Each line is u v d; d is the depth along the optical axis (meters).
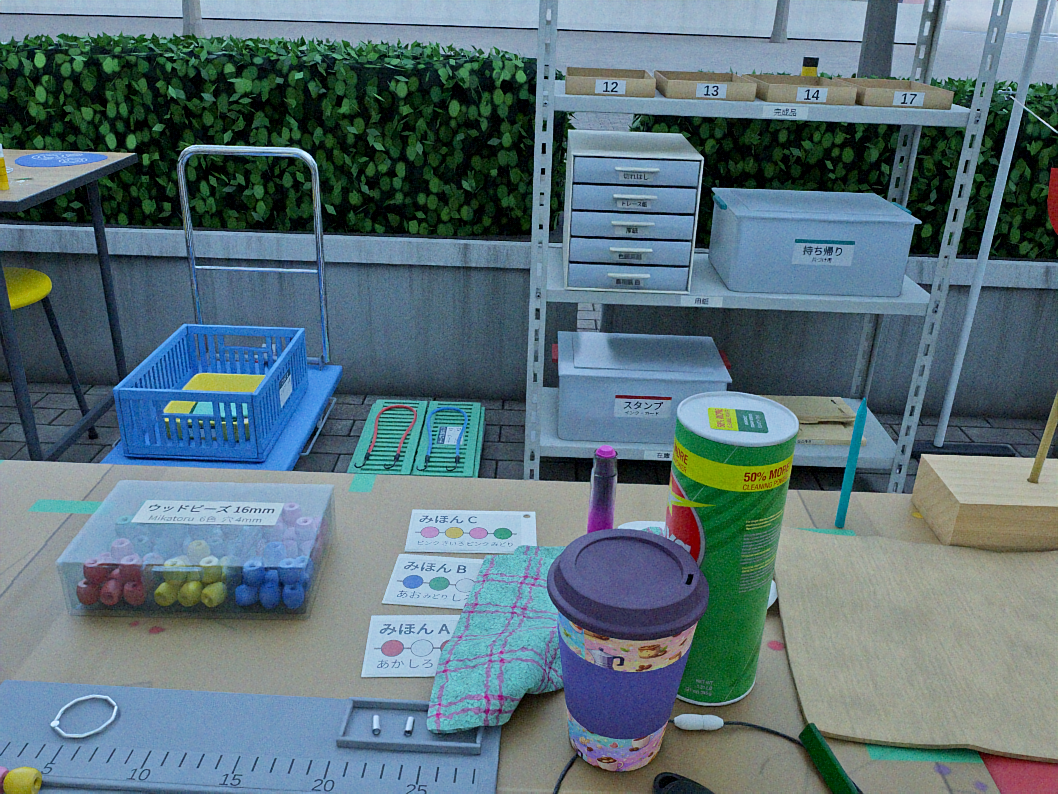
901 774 0.500
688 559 0.477
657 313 2.514
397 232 2.497
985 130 2.359
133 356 2.594
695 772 0.497
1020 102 2.020
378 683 0.553
